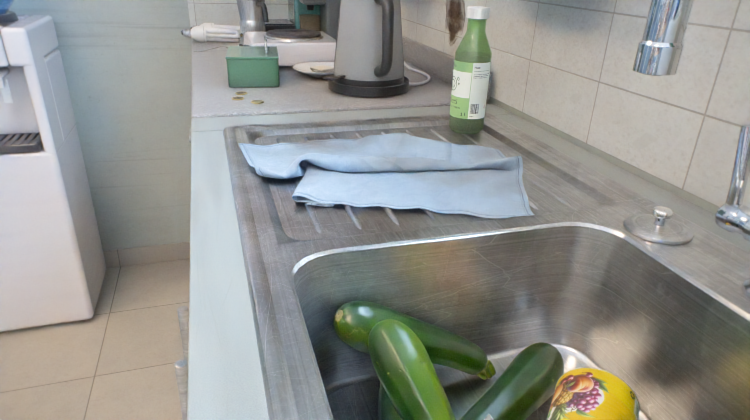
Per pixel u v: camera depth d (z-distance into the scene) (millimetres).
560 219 628
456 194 693
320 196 670
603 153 862
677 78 716
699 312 510
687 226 608
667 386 548
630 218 620
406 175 753
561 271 641
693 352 518
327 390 594
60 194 1682
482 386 609
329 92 1186
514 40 1073
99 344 1787
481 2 1184
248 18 1583
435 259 587
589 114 883
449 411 478
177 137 2077
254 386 377
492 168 780
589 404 485
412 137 853
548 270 637
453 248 588
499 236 600
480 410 522
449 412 477
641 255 573
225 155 802
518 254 616
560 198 694
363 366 609
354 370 607
